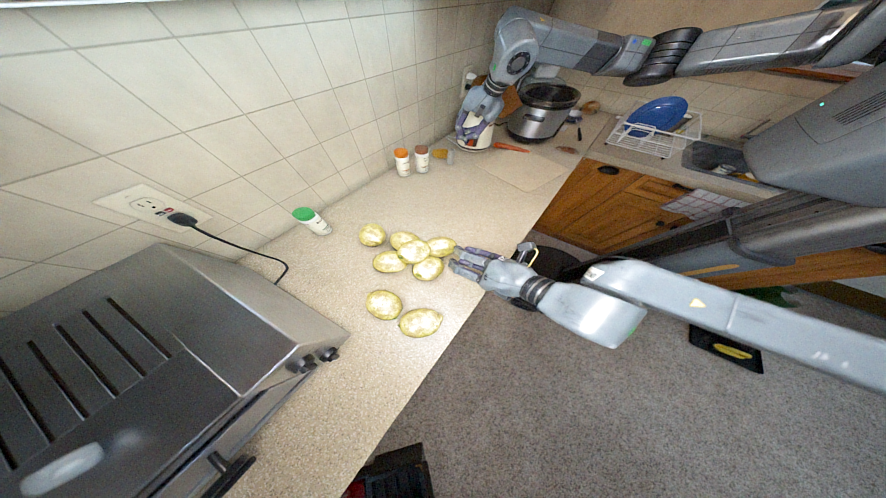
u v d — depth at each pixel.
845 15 0.328
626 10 0.849
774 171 0.336
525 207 0.675
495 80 0.436
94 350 0.239
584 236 1.427
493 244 0.581
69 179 0.263
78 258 0.311
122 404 0.212
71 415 0.206
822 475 0.929
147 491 0.195
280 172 0.463
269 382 0.246
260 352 0.244
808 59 0.371
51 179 0.253
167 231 0.374
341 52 0.406
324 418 0.350
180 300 0.277
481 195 0.702
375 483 0.809
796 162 0.316
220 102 0.322
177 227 0.378
